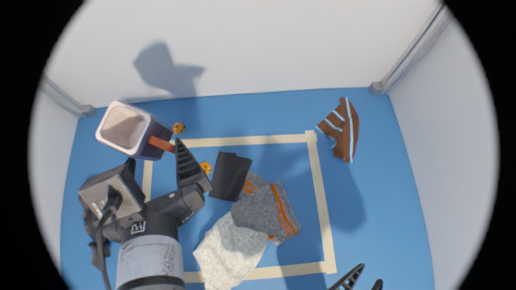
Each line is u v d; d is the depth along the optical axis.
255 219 0.581
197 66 0.635
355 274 0.347
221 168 0.690
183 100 0.781
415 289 0.566
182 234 0.626
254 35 0.543
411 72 0.648
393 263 0.595
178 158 0.302
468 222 0.458
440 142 0.557
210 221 0.639
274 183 0.673
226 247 0.568
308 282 0.582
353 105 0.774
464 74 0.443
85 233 0.619
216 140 0.727
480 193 0.422
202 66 0.637
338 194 0.666
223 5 0.452
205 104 0.775
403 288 0.569
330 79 0.747
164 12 0.449
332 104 0.775
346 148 0.707
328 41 0.577
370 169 0.693
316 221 0.639
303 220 0.640
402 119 0.724
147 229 0.193
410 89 0.664
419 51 0.564
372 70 0.707
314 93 0.791
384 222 0.636
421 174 0.646
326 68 0.689
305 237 0.624
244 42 0.564
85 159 0.704
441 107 0.540
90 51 0.513
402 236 0.620
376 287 0.336
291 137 0.731
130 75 0.634
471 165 0.452
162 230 0.200
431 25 0.491
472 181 0.450
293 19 0.503
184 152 0.305
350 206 0.653
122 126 0.351
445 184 0.545
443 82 0.520
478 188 0.429
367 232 0.627
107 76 0.621
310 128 0.742
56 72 0.550
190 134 0.735
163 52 0.565
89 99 0.717
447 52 0.486
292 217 0.639
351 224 0.635
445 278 0.521
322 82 0.761
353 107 0.760
